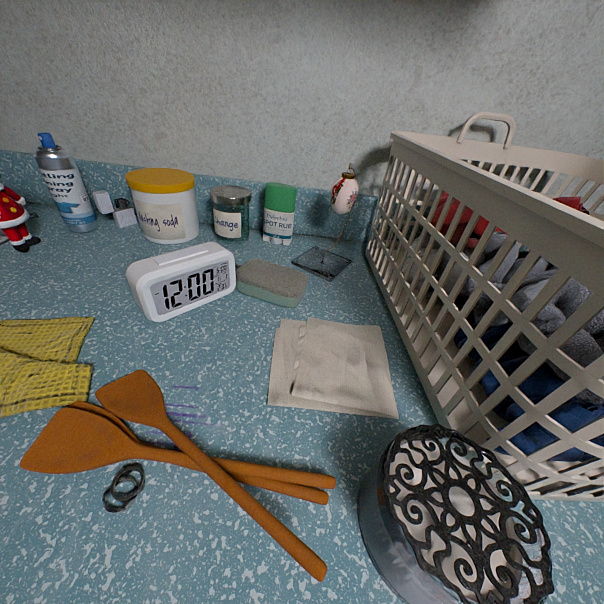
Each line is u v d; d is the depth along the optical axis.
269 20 0.411
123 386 0.264
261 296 0.399
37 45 0.439
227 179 0.536
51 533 0.184
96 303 0.363
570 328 0.153
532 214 0.179
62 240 0.478
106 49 0.439
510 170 0.532
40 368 0.259
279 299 0.387
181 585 0.172
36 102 0.489
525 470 0.248
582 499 0.226
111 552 0.180
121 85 0.469
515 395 0.187
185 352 0.316
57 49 0.441
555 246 0.162
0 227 0.393
